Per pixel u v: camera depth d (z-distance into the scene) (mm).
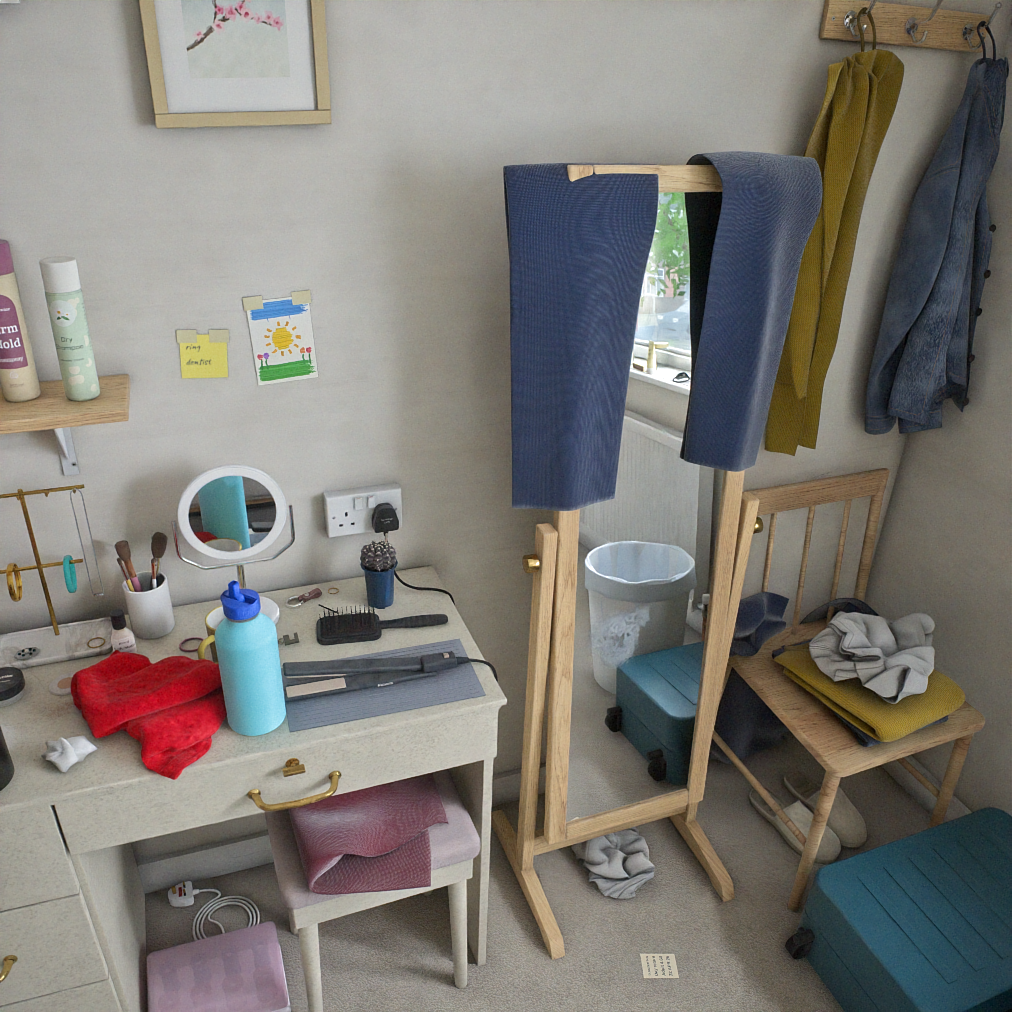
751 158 1374
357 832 1456
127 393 1316
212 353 1428
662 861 2030
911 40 1601
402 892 1517
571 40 1401
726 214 1361
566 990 1733
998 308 1811
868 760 1724
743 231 1389
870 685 1725
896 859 1781
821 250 1652
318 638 1511
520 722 2086
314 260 1420
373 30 1292
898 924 1637
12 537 1449
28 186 1224
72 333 1228
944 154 1661
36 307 1301
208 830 1897
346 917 1868
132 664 1396
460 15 1325
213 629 1386
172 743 1238
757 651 1965
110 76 1198
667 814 2033
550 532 1514
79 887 1304
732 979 1762
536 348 1394
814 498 1957
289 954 1782
